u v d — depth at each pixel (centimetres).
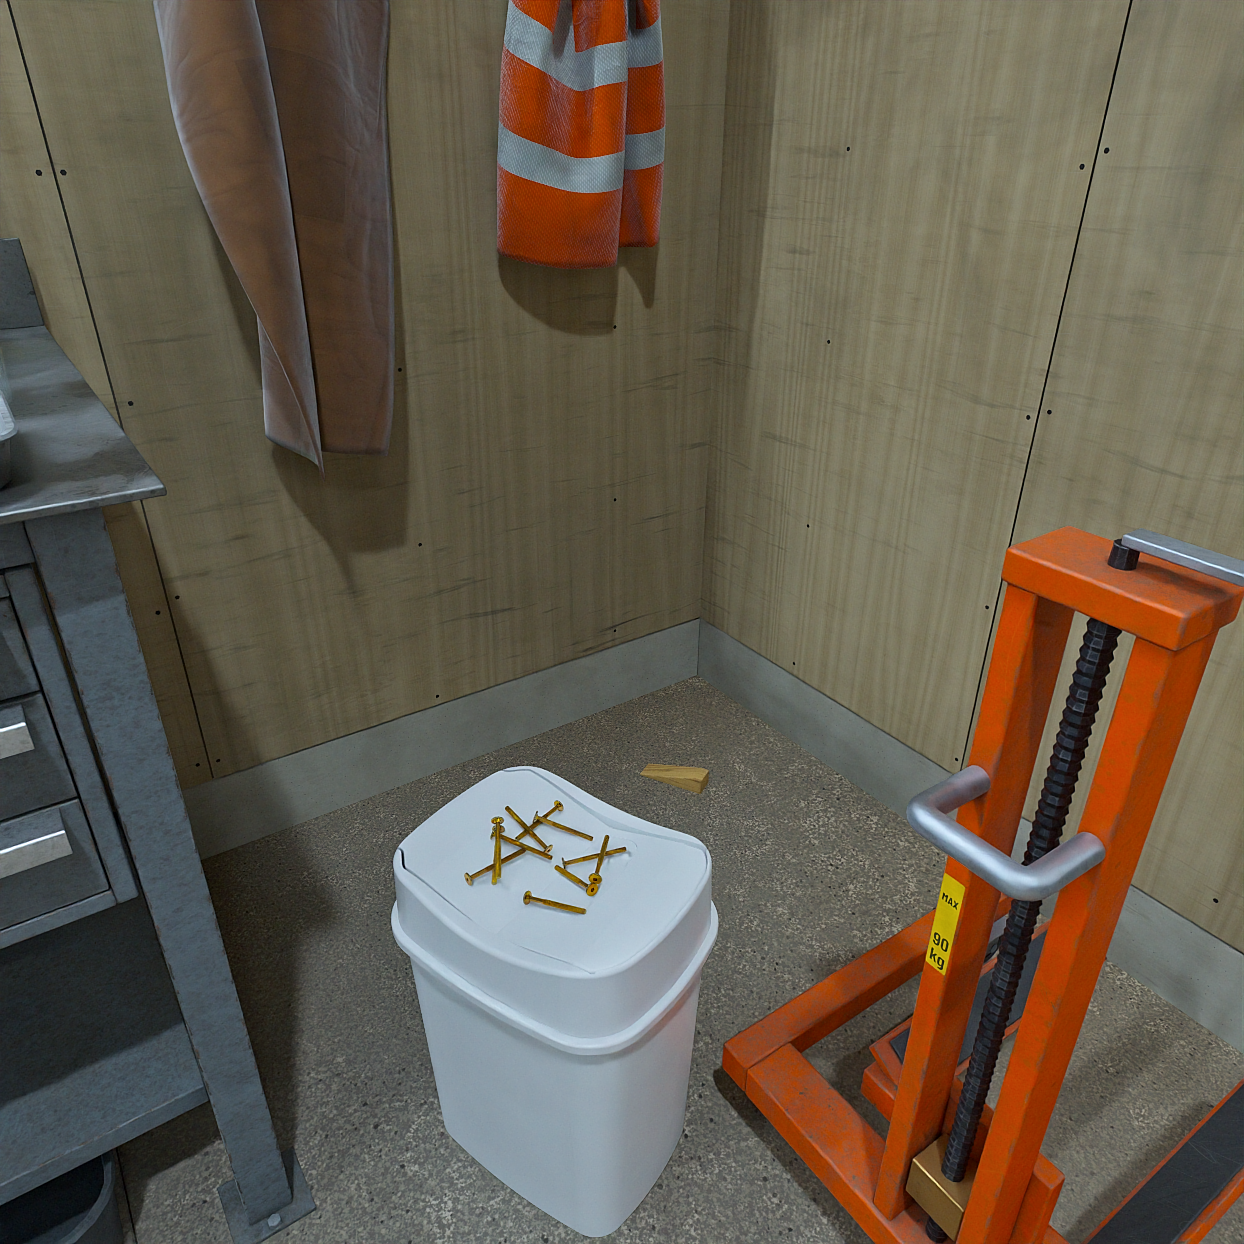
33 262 116.4
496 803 107.5
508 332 156.0
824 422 162.8
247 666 153.2
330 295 125.1
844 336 154.0
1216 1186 92.8
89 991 115.3
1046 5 114.6
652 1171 111.1
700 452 190.7
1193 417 113.1
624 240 158.5
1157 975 138.1
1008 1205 84.3
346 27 120.4
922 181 134.7
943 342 138.8
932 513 148.9
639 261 164.9
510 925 94.9
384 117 129.4
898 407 148.8
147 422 130.6
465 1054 104.1
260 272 113.9
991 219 127.6
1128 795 60.7
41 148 112.6
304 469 145.7
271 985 139.4
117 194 118.5
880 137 138.5
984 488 139.7
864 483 159.0
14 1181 95.4
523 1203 111.8
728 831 169.8
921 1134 90.9
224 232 111.8
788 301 162.2
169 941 87.6
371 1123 120.5
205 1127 120.1
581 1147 99.3
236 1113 100.7
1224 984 129.9
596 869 98.9
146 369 127.9
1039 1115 78.5
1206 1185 93.3
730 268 171.9
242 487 141.4
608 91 136.7
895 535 156.4
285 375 129.3
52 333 120.3
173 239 123.8
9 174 111.8
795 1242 108.1
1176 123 106.4
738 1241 108.2
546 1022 90.2
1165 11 104.5
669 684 213.3
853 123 141.7
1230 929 126.8
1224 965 129.1
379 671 167.9
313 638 158.0
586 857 101.8
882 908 153.5
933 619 154.5
